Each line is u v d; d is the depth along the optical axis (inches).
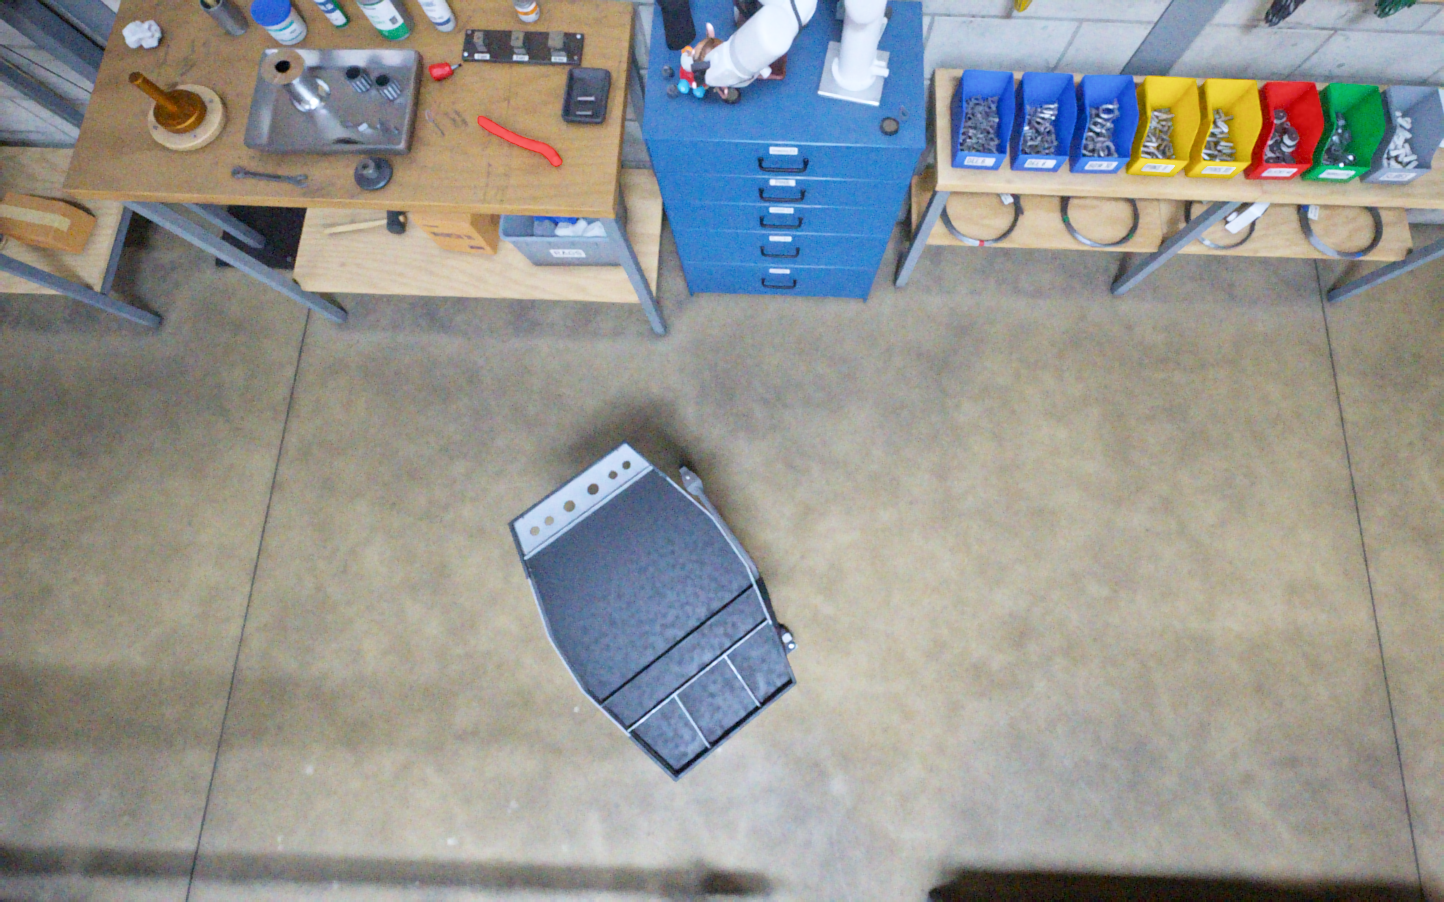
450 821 78.29
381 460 88.06
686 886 76.99
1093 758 80.60
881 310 93.72
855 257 79.08
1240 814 79.36
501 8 62.17
